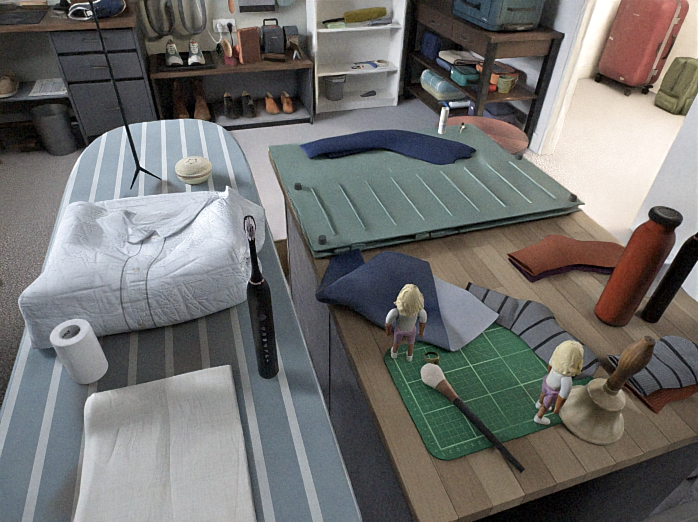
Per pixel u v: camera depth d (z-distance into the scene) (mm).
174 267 641
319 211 909
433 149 1142
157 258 700
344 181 1003
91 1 761
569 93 2876
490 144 1203
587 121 3611
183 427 536
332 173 1062
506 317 724
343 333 706
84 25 2556
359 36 3547
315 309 1082
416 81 3925
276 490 489
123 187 955
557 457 561
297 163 1095
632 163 3072
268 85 3553
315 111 3587
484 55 2735
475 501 518
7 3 2726
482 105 2880
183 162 959
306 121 3439
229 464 506
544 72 2875
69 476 495
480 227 909
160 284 621
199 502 473
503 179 1026
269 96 3542
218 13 3182
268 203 2578
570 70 2789
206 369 595
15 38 2926
